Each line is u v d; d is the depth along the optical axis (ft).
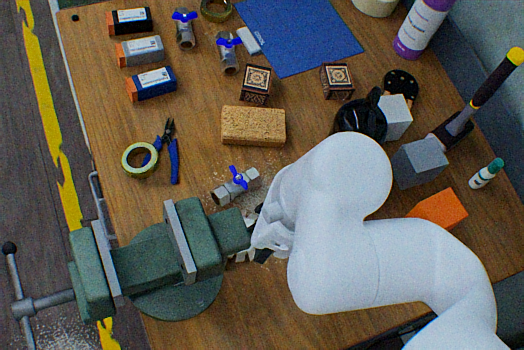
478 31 3.446
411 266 1.451
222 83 3.304
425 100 3.495
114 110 3.108
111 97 3.143
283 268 2.850
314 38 3.564
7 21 6.461
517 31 3.133
